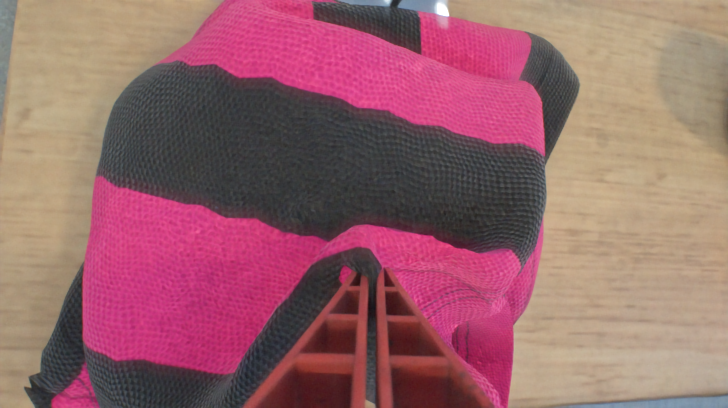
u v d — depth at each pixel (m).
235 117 0.126
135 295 0.133
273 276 0.133
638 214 0.222
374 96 0.129
